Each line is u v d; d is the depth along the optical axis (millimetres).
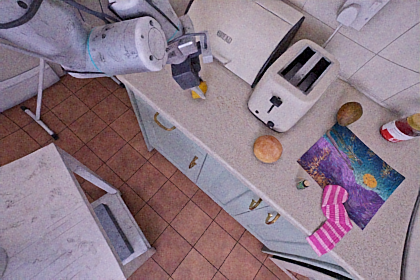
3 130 1548
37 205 596
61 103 1680
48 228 577
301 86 715
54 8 341
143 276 1290
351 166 745
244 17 760
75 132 1599
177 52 536
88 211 603
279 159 726
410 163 782
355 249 638
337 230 648
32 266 548
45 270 546
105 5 1683
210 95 798
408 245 676
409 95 807
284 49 864
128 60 408
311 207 672
